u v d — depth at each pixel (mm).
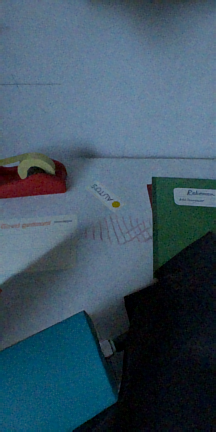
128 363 185
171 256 302
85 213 363
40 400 127
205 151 448
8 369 137
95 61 321
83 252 319
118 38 297
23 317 266
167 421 174
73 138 435
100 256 314
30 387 130
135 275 296
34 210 370
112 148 452
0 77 345
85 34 295
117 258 312
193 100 362
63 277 297
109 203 374
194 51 306
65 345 143
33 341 149
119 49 307
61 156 476
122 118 395
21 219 358
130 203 374
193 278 248
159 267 293
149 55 312
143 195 384
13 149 465
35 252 320
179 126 403
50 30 293
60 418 124
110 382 133
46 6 274
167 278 248
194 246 306
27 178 356
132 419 176
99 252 318
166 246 312
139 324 207
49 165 357
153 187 384
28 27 292
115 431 166
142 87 348
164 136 422
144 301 229
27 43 307
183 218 342
